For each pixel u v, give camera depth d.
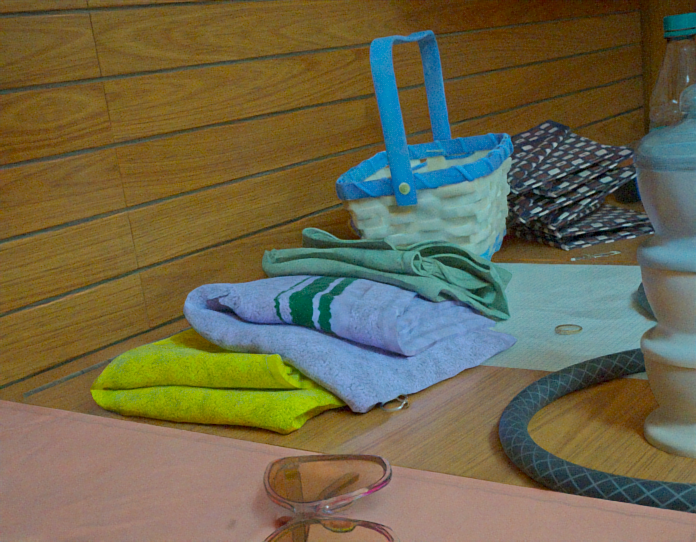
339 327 0.675
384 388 0.652
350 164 1.166
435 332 0.709
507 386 0.668
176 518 0.486
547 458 0.509
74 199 0.861
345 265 0.779
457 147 1.059
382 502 0.474
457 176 0.894
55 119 0.839
